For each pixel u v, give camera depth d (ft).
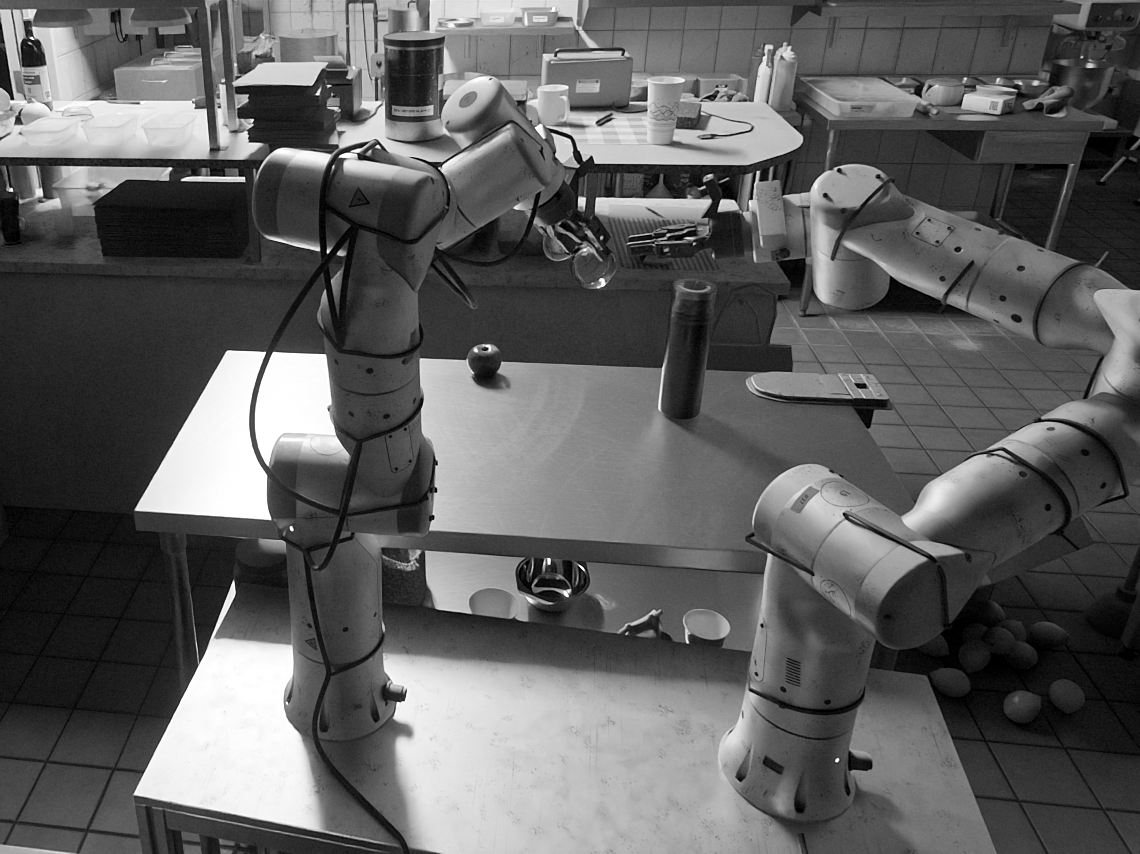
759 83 13.578
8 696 8.056
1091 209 18.216
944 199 15.171
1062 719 7.528
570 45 15.056
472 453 5.699
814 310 14.491
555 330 8.760
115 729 7.710
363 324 3.349
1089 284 3.706
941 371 12.662
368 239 3.187
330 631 4.205
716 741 4.335
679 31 14.741
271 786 4.189
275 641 4.983
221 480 5.520
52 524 10.202
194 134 9.113
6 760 7.467
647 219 9.749
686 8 14.600
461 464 5.597
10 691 8.105
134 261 9.117
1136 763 7.146
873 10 13.480
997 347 13.231
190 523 5.255
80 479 10.243
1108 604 8.324
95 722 7.780
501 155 4.258
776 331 13.881
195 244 9.108
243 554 6.511
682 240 5.091
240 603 5.252
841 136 15.015
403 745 4.366
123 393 9.722
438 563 7.277
